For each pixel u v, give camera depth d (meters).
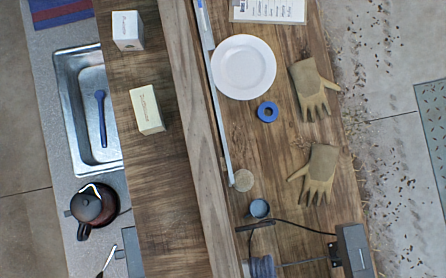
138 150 1.787
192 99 1.567
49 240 3.448
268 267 1.723
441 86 3.522
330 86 2.638
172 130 1.792
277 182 2.627
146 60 1.809
